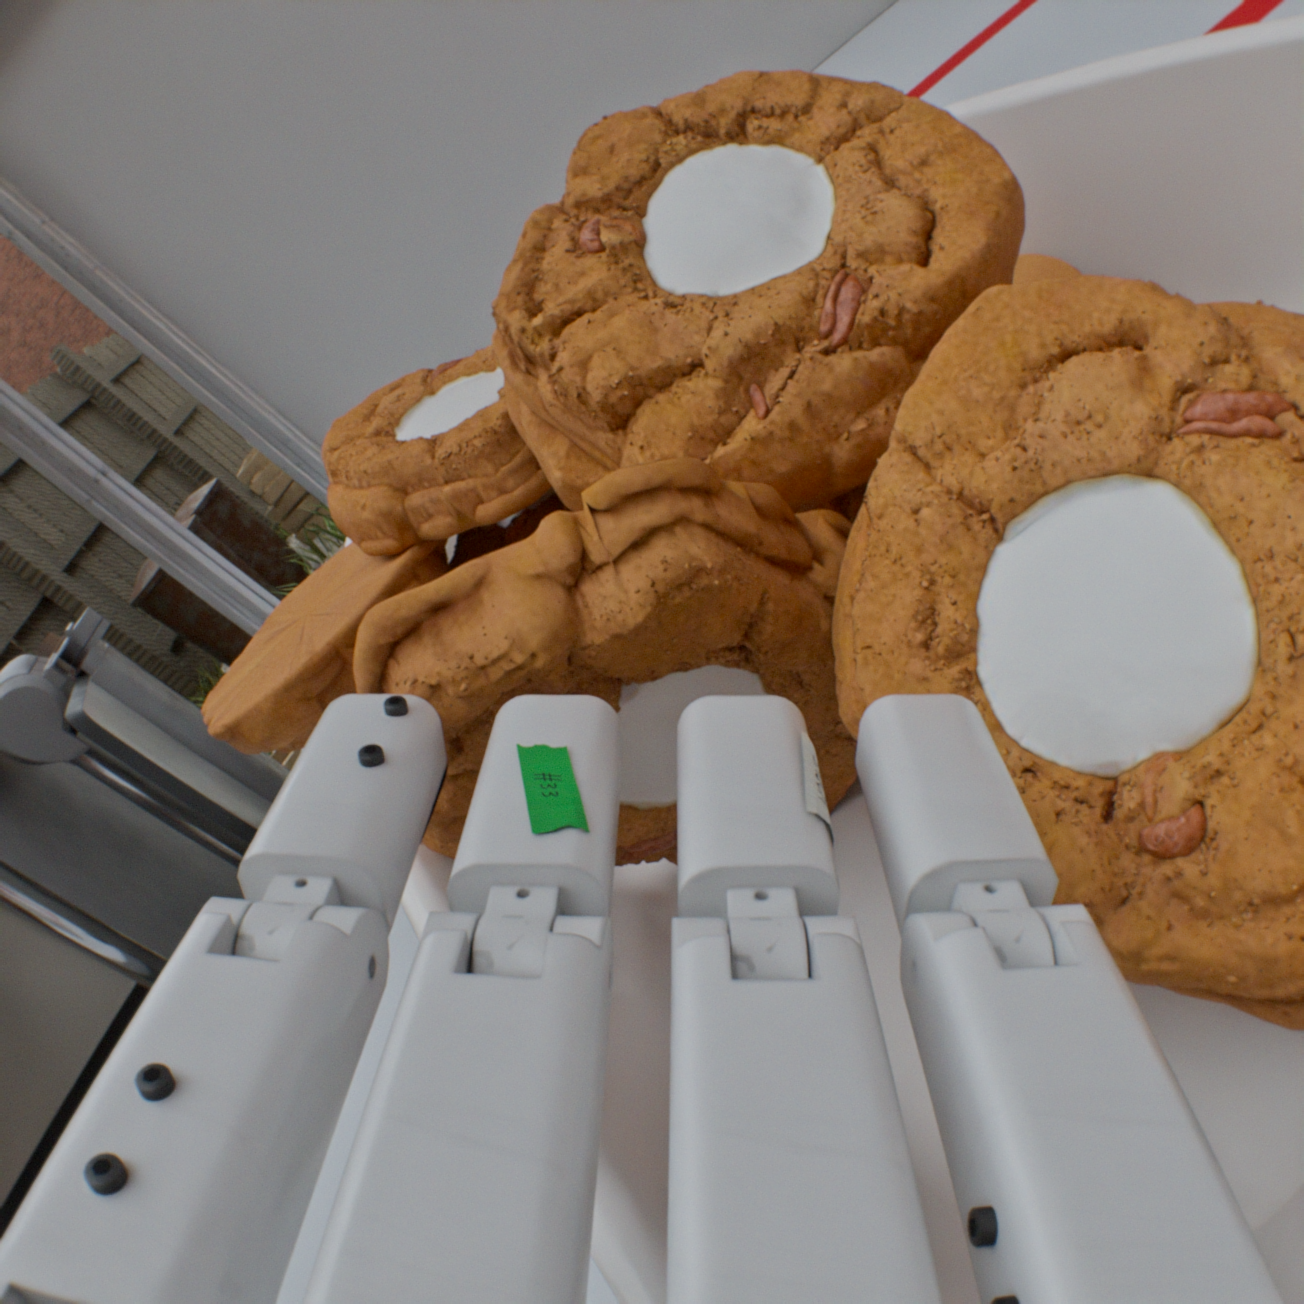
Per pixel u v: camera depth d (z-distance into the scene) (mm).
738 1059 57
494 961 69
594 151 179
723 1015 60
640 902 221
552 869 77
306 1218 257
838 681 144
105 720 488
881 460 136
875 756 93
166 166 651
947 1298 96
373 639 144
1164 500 109
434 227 721
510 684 139
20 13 556
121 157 638
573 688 147
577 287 173
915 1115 144
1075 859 107
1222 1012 118
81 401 4902
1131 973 101
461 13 635
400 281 739
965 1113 56
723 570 139
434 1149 50
